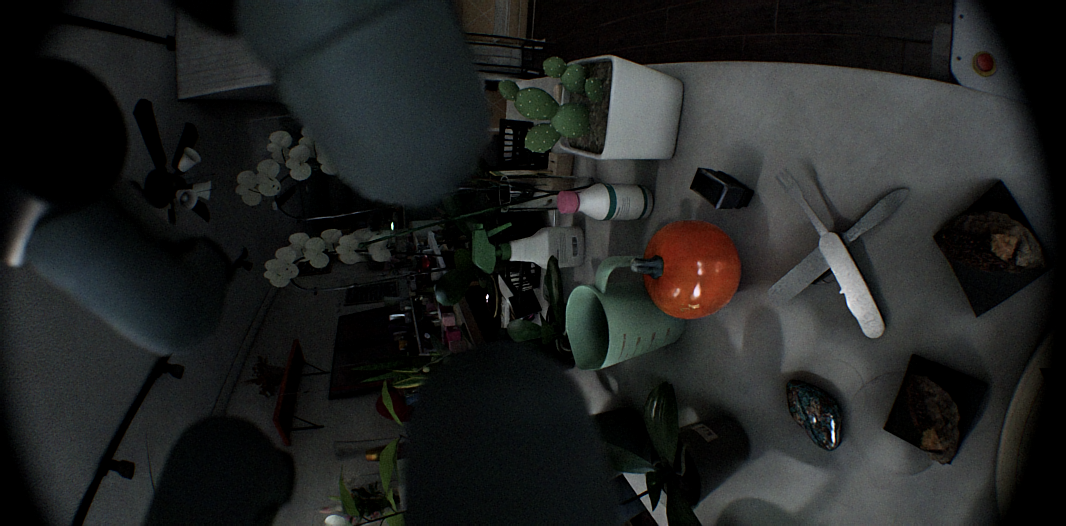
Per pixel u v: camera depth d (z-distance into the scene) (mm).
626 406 642
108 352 1132
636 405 612
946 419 136
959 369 150
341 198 9200
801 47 737
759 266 358
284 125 4794
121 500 933
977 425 127
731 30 952
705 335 449
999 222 97
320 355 3271
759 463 357
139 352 1414
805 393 284
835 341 271
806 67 255
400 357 2243
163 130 1684
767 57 858
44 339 691
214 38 1745
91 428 886
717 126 385
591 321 547
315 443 2323
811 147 274
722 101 369
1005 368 110
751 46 900
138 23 1128
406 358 2249
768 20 808
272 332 3497
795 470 306
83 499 686
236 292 3031
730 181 346
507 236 893
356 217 9597
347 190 9171
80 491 686
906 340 199
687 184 452
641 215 528
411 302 3778
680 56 1209
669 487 358
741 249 381
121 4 916
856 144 227
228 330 2752
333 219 8554
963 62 255
